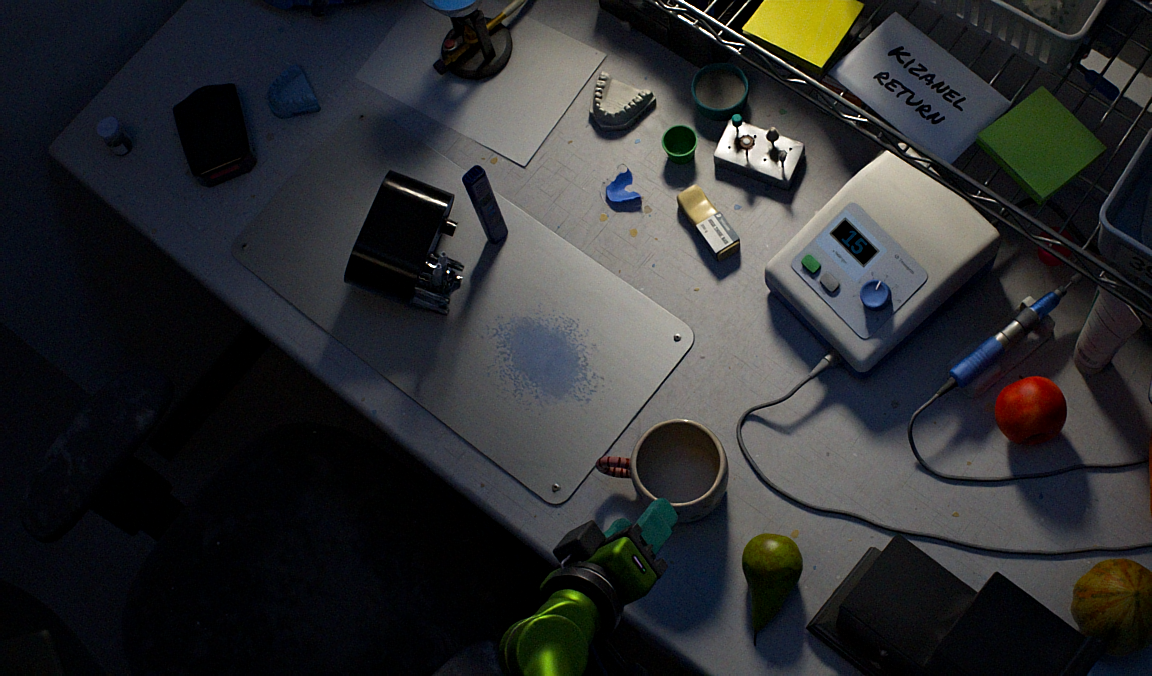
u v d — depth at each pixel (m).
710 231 1.580
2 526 2.396
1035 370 1.522
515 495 1.502
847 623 1.370
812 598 1.443
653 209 1.621
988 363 1.485
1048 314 1.545
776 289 1.542
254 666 1.734
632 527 1.242
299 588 1.769
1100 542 1.446
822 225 1.519
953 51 1.519
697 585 1.455
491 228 1.574
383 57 1.721
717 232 1.580
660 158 1.645
